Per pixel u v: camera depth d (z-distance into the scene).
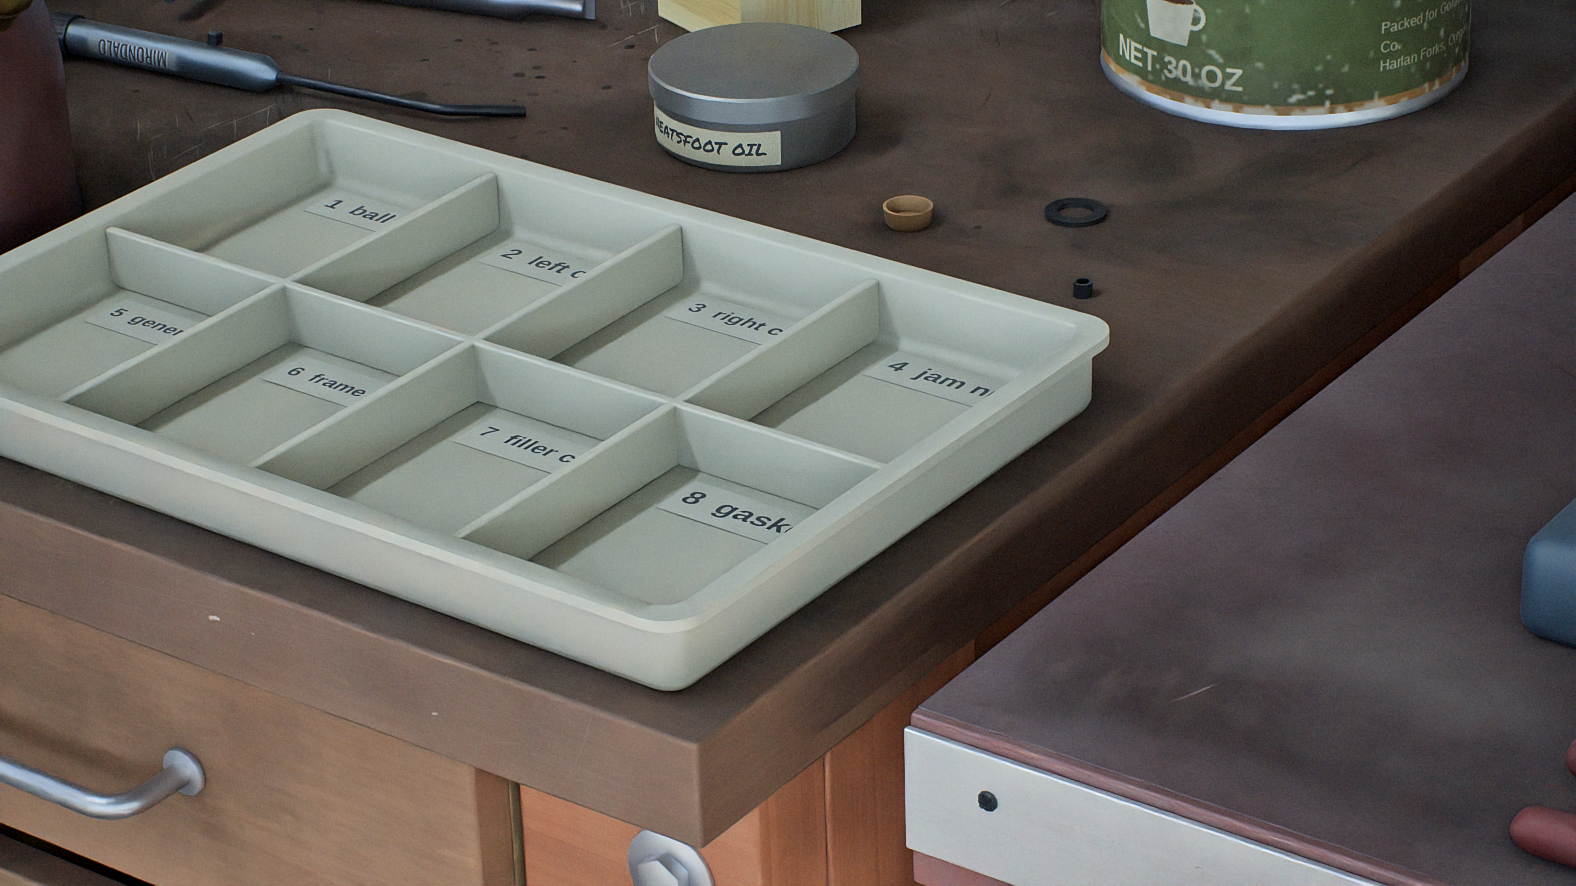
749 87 1.588
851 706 1.282
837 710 1.276
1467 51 1.659
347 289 1.478
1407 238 1.543
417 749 1.321
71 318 1.483
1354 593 1.262
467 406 1.408
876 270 1.439
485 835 1.324
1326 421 1.367
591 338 1.456
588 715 1.235
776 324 1.461
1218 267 1.503
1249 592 1.265
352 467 1.365
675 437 1.360
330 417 1.354
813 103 1.585
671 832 1.234
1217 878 1.156
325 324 1.445
